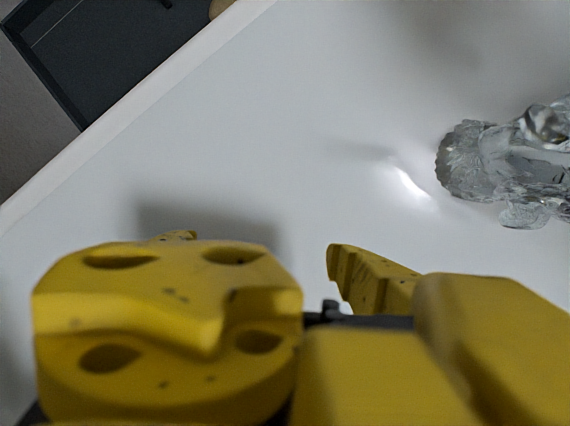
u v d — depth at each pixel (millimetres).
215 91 173
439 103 169
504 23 164
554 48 164
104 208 181
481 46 166
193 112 174
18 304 189
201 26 1009
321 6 166
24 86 879
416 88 169
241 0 167
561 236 174
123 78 1033
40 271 186
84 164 179
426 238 176
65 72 1037
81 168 179
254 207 178
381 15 166
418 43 167
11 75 857
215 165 176
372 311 76
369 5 165
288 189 176
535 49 165
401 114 170
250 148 175
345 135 173
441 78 168
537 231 174
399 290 68
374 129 172
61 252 184
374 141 172
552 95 167
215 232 180
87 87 1040
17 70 900
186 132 175
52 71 1038
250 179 177
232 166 176
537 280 177
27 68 956
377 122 171
